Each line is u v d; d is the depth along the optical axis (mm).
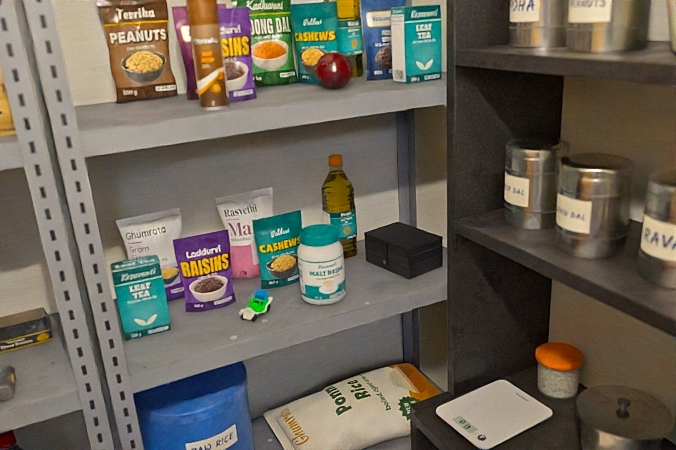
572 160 1115
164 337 1312
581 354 1474
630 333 1359
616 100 1270
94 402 1165
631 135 1254
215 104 1164
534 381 1549
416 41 1326
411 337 1970
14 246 1395
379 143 1740
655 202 974
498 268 1456
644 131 1225
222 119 1125
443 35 1734
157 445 1374
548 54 1035
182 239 1361
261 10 1403
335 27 1399
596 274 1054
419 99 1297
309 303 1419
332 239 1368
